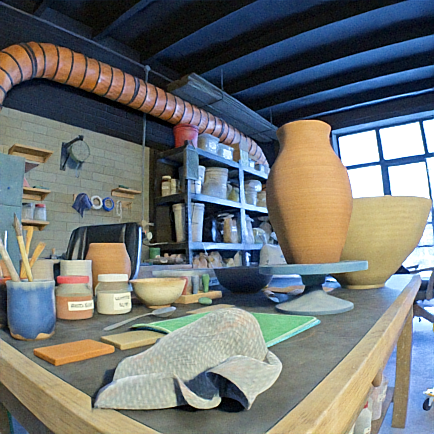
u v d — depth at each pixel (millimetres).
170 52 3238
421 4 2274
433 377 1758
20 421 430
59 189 2395
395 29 2698
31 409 279
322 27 2613
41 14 2222
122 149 2935
